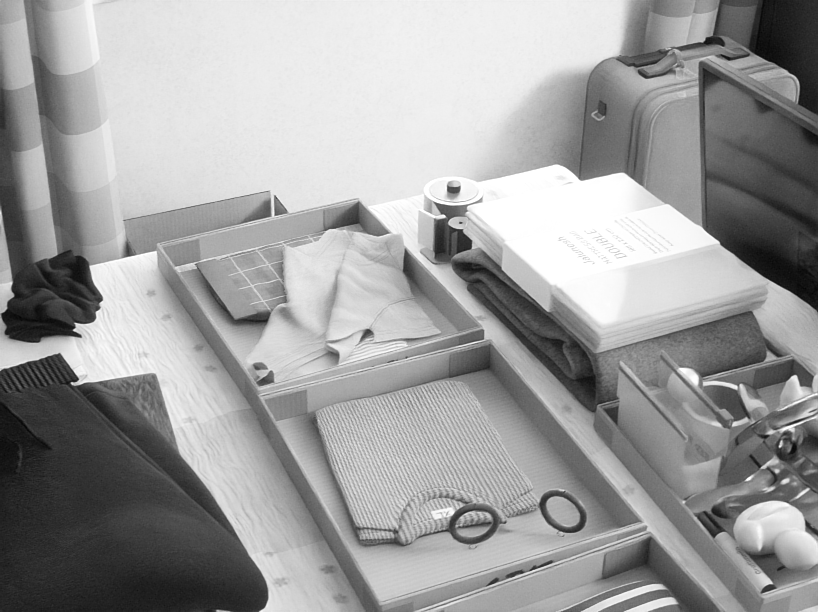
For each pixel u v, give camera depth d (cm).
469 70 288.5
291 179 283.9
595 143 292.4
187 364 193.0
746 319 191.9
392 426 180.7
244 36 264.0
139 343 196.8
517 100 297.2
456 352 189.3
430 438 178.7
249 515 169.0
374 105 283.3
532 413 183.3
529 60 293.4
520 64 293.0
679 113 275.4
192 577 143.6
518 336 198.0
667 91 276.4
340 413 181.9
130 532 148.7
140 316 202.7
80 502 155.0
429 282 205.1
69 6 233.8
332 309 200.6
